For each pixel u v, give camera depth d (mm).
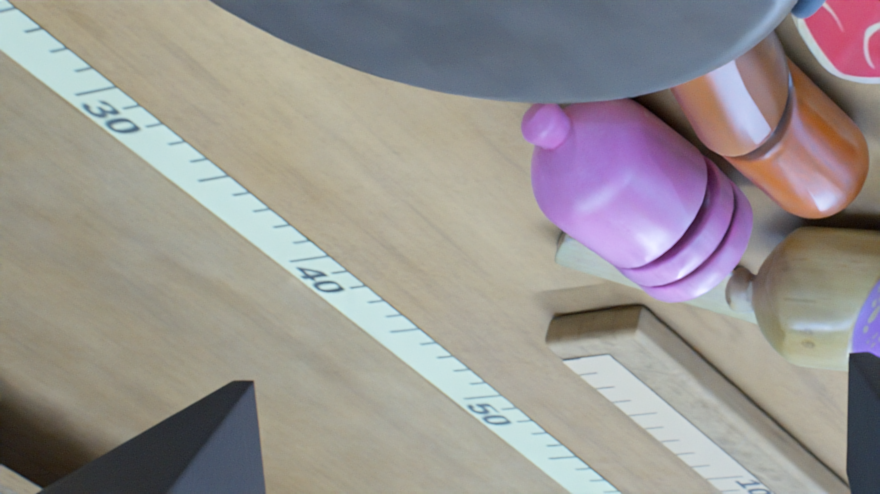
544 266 675
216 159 659
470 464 2493
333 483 2633
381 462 2544
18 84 1941
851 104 561
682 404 712
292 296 2204
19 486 2457
